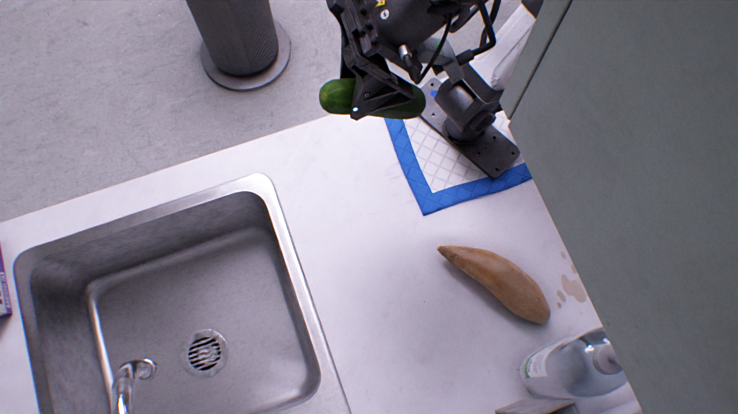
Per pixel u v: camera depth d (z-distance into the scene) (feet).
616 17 0.889
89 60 6.820
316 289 3.008
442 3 1.765
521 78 1.286
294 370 3.411
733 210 0.783
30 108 6.631
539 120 1.262
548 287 3.013
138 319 3.498
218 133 6.539
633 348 1.189
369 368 2.890
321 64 6.806
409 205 3.146
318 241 3.085
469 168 3.204
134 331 3.476
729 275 0.833
